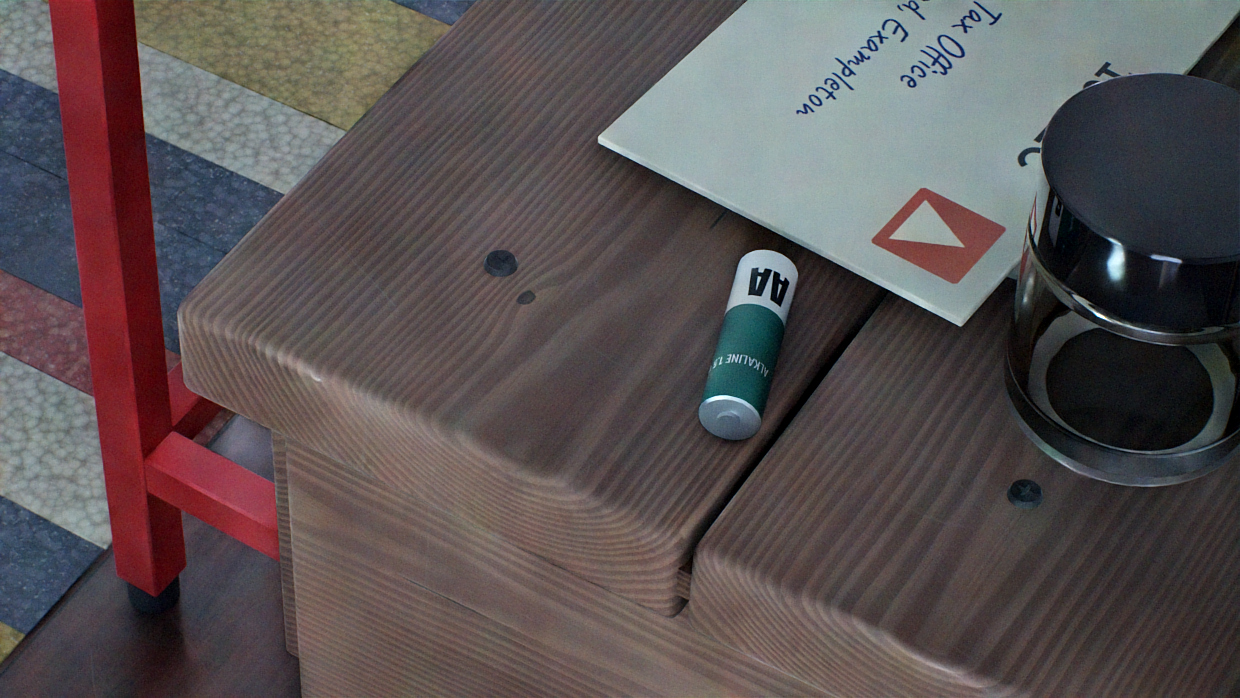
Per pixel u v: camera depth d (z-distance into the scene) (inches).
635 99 31.30
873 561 27.33
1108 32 32.02
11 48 80.16
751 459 28.23
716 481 27.88
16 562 68.42
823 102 31.09
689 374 28.74
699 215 30.19
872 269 29.50
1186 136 26.92
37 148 77.58
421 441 28.41
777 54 31.56
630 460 28.00
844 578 27.19
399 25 81.25
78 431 71.14
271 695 66.36
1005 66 31.58
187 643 67.23
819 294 29.51
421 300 29.27
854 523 27.62
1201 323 26.42
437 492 28.79
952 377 28.88
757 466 28.09
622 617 29.94
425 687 32.57
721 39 31.69
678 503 27.67
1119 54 31.79
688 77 31.27
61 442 70.88
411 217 30.02
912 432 28.39
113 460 64.37
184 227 75.82
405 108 31.09
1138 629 26.90
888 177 30.38
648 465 27.96
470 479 28.39
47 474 70.21
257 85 79.46
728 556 27.32
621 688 30.71
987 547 27.48
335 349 28.80
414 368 28.67
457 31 31.92
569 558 28.38
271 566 68.80
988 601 27.06
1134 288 26.24
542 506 28.08
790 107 31.02
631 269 29.65
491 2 32.26
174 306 73.99
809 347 29.03
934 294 29.30
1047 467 28.16
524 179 30.44
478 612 31.16
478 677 31.92
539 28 32.00
